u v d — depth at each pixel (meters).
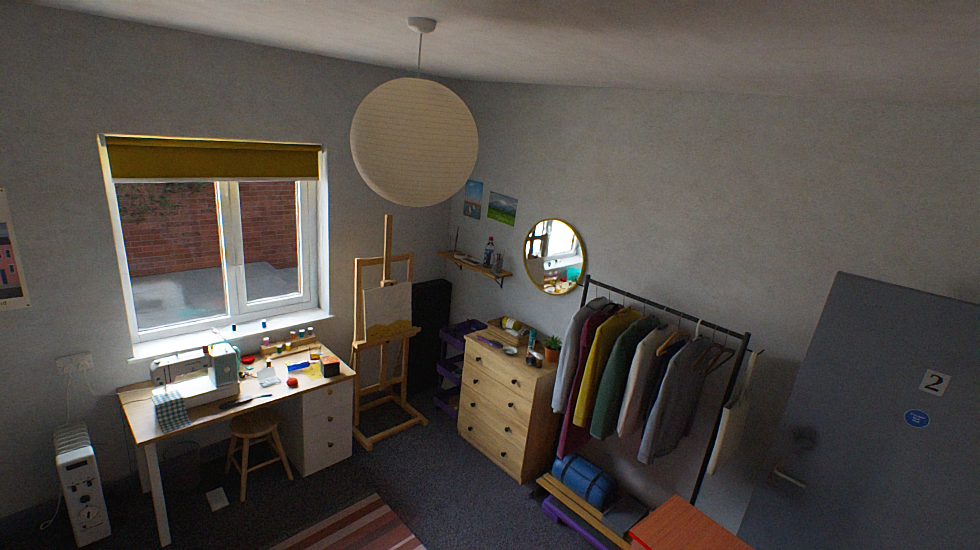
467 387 3.581
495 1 1.040
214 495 2.911
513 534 2.958
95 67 2.240
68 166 2.286
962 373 1.760
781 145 2.240
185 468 3.154
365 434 3.692
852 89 1.747
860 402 1.989
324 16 1.493
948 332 1.765
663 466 2.986
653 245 2.787
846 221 2.110
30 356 2.417
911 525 1.951
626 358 2.544
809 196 2.194
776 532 2.319
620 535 2.813
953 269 1.889
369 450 3.523
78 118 2.256
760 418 2.515
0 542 2.543
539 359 3.119
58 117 2.207
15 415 2.451
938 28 0.857
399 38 1.791
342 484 3.193
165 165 2.601
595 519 2.929
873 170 2.015
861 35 0.968
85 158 2.319
